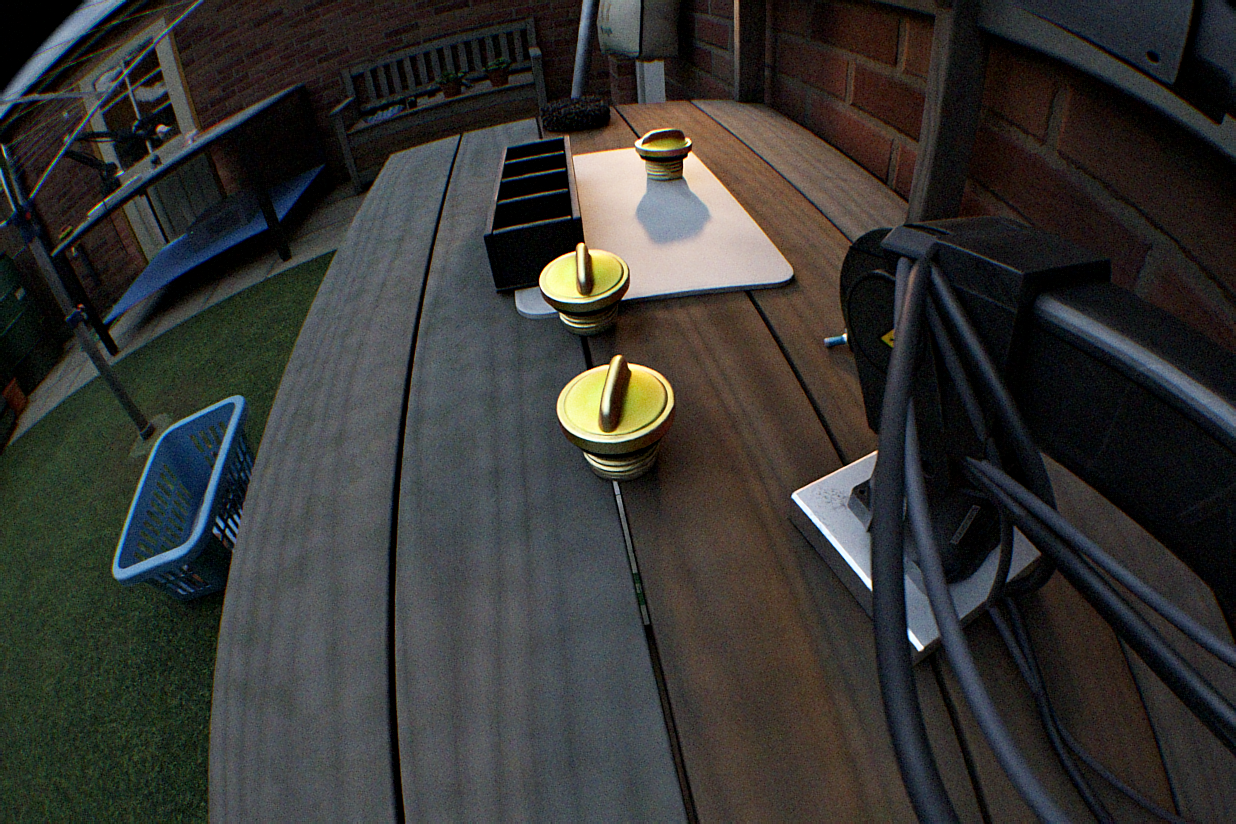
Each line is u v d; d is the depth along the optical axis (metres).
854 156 0.532
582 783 0.217
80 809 0.971
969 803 0.203
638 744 0.224
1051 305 0.114
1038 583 0.168
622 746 0.224
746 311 0.351
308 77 2.056
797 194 0.452
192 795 1.022
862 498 0.241
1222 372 0.085
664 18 0.771
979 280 0.123
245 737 0.227
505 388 0.323
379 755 0.223
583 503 0.279
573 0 2.127
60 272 2.107
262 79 1.904
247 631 0.254
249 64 1.751
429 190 0.512
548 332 0.347
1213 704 0.086
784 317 0.347
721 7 0.646
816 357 0.327
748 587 0.254
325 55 1.964
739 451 0.291
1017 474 0.185
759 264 0.374
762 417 0.302
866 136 0.489
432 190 0.511
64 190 1.614
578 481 0.286
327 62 2.017
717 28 0.704
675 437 0.297
